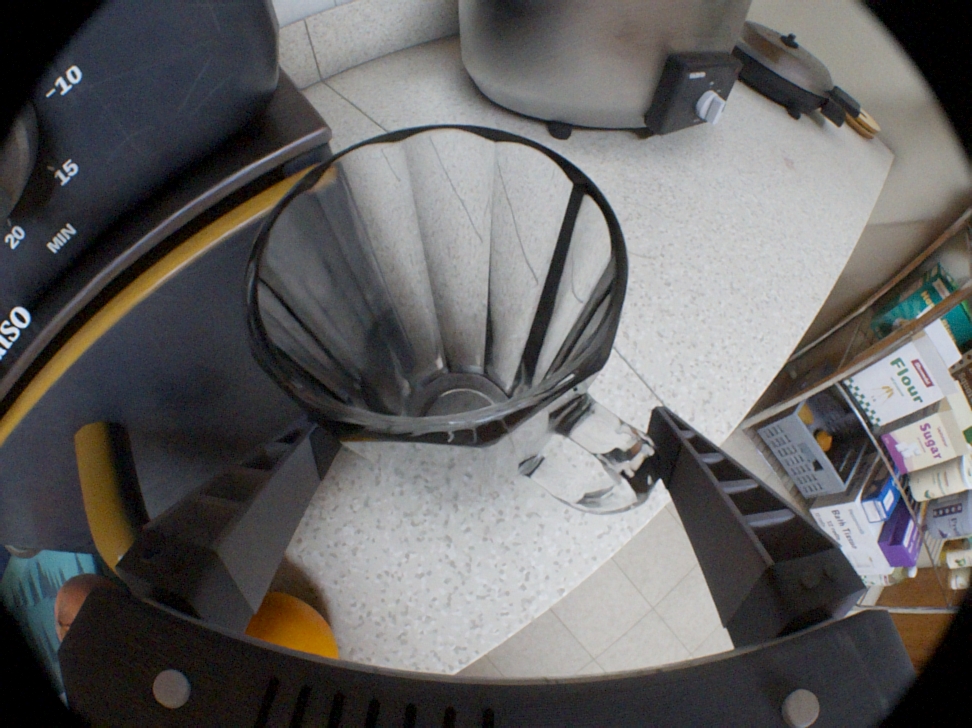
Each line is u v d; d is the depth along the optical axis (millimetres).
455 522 221
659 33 219
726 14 203
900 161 451
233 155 89
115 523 86
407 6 380
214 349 118
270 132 92
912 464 513
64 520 115
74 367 78
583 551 214
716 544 73
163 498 167
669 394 250
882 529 687
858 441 855
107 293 247
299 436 99
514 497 226
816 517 897
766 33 365
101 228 71
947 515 432
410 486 228
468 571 210
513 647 934
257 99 78
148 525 59
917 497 514
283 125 93
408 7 382
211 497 72
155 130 60
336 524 219
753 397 248
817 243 311
